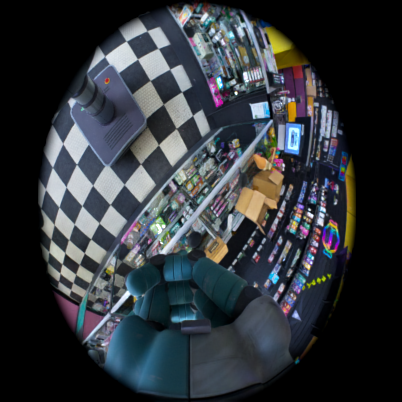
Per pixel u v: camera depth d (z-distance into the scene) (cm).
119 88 44.4
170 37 50.0
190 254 12.4
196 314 10.9
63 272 56.7
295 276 85.9
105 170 78.4
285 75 86.3
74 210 64.0
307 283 75.1
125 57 43.8
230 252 184.9
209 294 7.9
